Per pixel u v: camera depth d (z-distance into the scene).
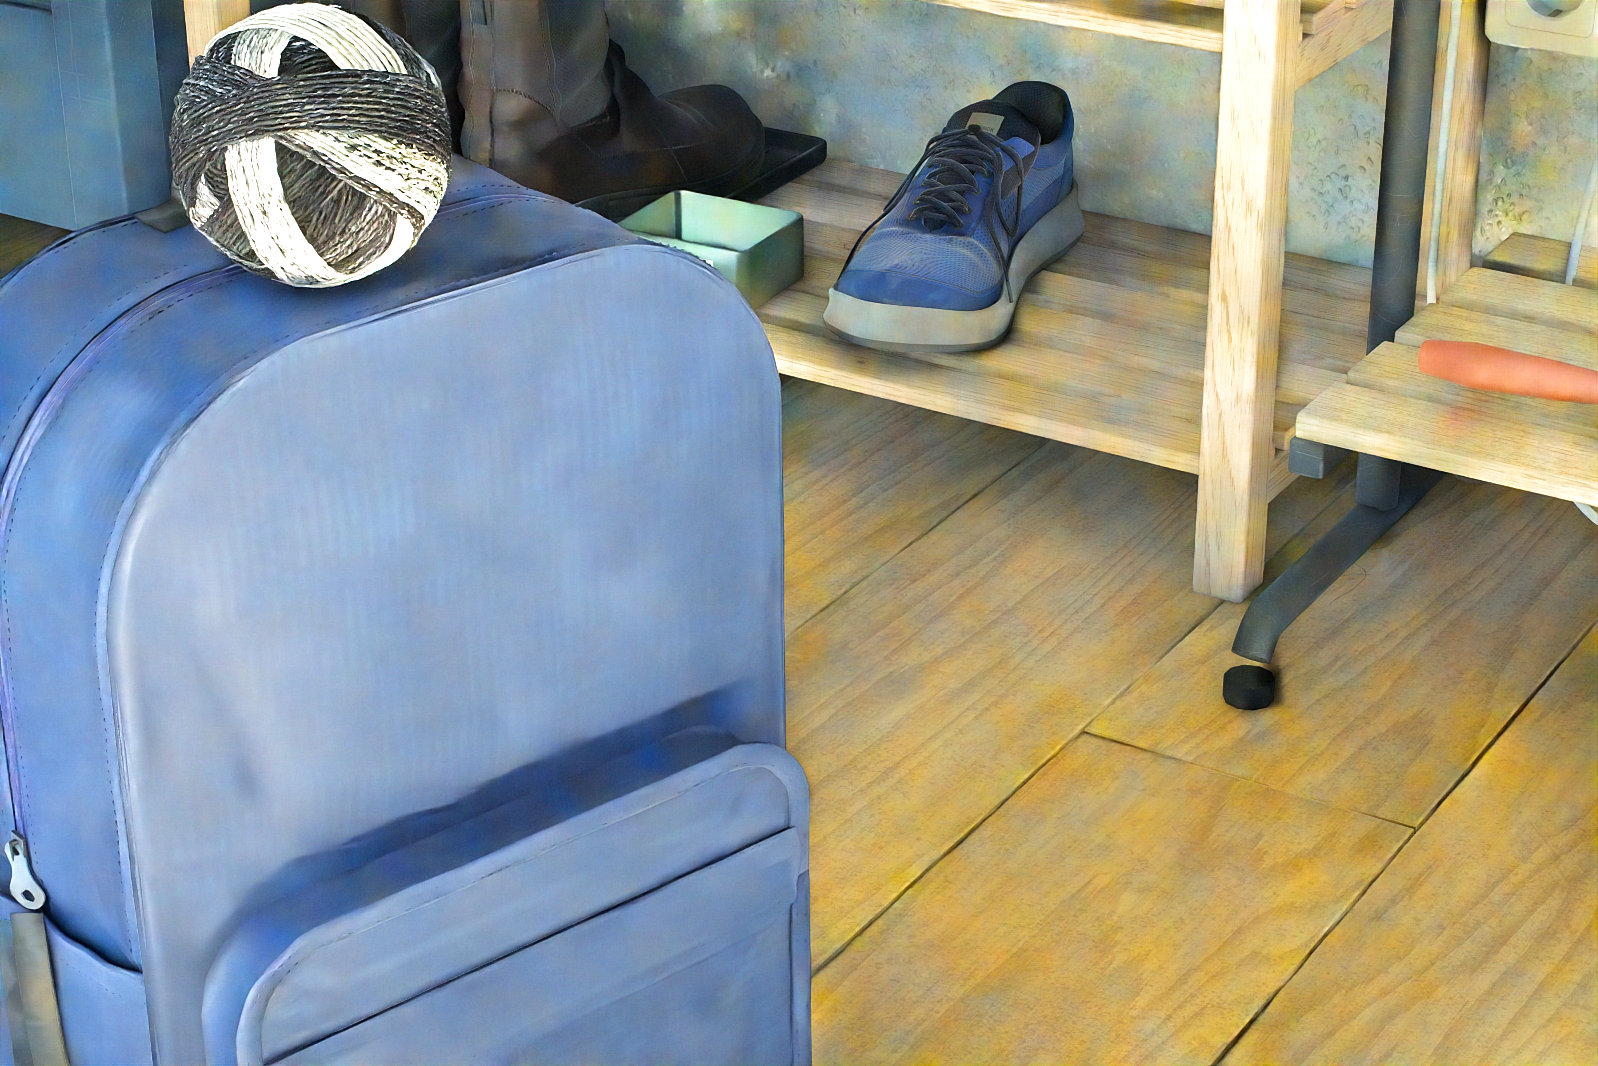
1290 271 2.078
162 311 1.095
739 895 1.242
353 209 1.057
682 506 1.197
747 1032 1.281
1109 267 2.087
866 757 1.686
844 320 1.930
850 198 2.207
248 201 1.053
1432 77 1.726
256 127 1.047
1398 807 1.637
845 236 2.140
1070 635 1.808
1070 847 1.604
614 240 1.144
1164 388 1.908
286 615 1.089
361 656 1.116
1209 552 1.836
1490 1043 1.450
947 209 1.980
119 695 1.061
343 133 1.048
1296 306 2.024
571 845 1.183
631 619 1.201
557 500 1.154
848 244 2.127
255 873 1.124
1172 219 2.161
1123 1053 1.445
